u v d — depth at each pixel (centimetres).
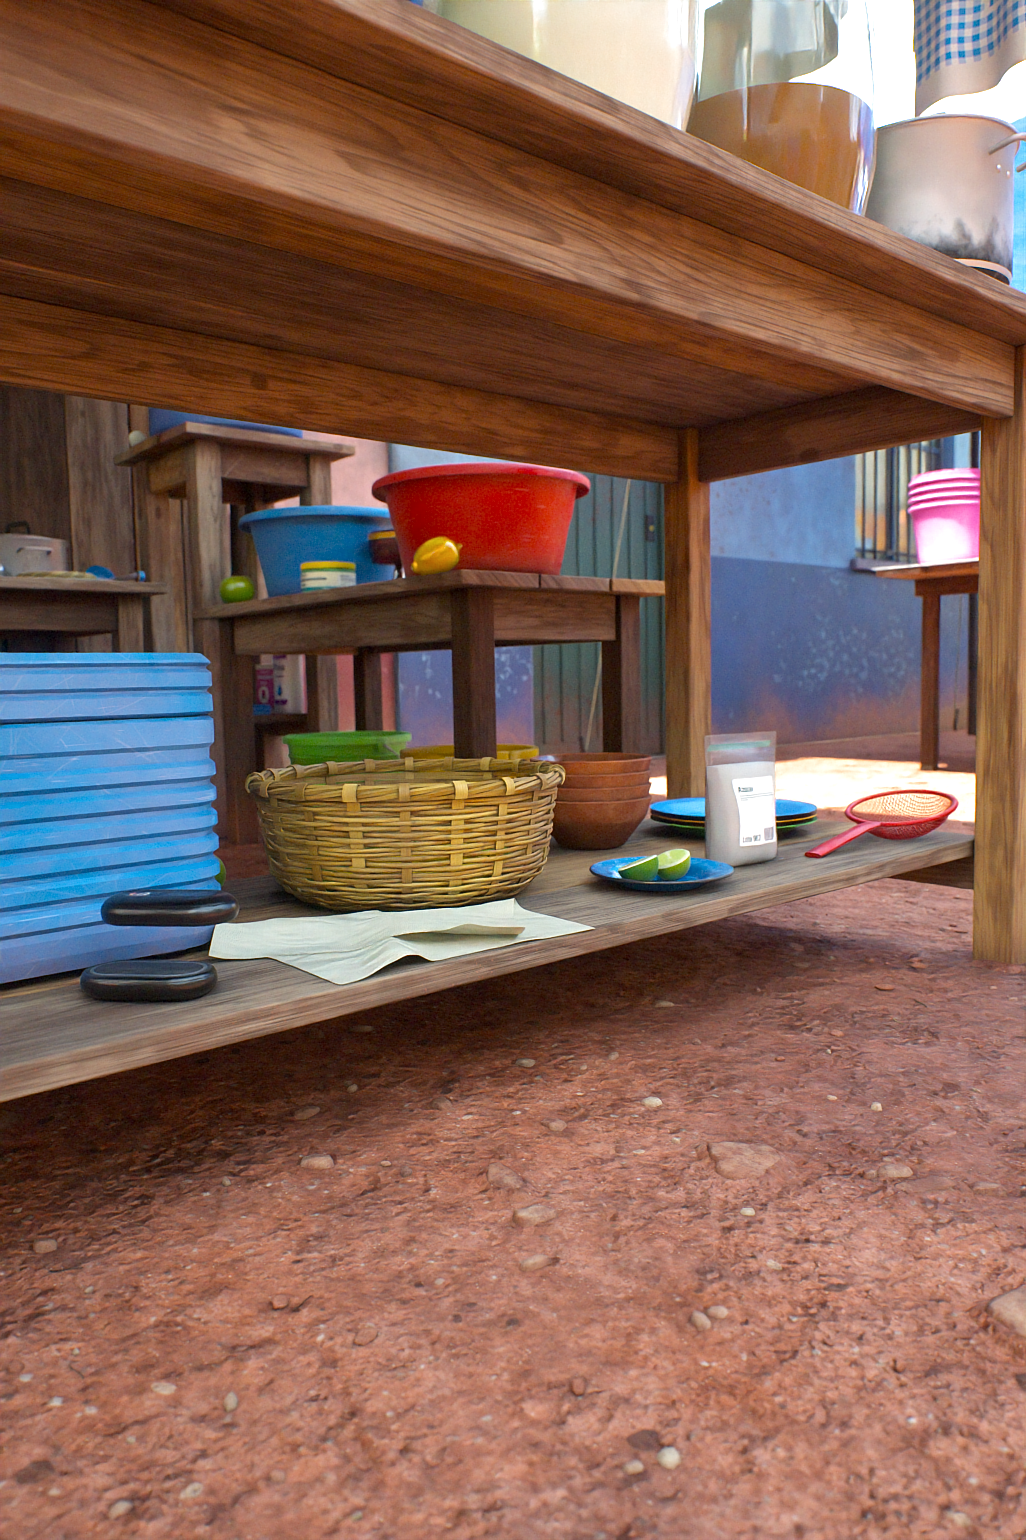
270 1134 92.0
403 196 73.0
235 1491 51.2
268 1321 65.0
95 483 304.8
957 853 137.5
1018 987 128.5
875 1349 61.1
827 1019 118.9
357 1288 68.4
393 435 136.9
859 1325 63.4
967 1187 79.5
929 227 120.6
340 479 385.1
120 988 75.2
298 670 289.0
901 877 149.6
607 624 201.2
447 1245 73.5
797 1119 93.1
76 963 82.0
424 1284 68.9
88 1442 54.6
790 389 148.9
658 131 80.1
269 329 119.0
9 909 78.4
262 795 102.0
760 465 162.8
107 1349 62.4
